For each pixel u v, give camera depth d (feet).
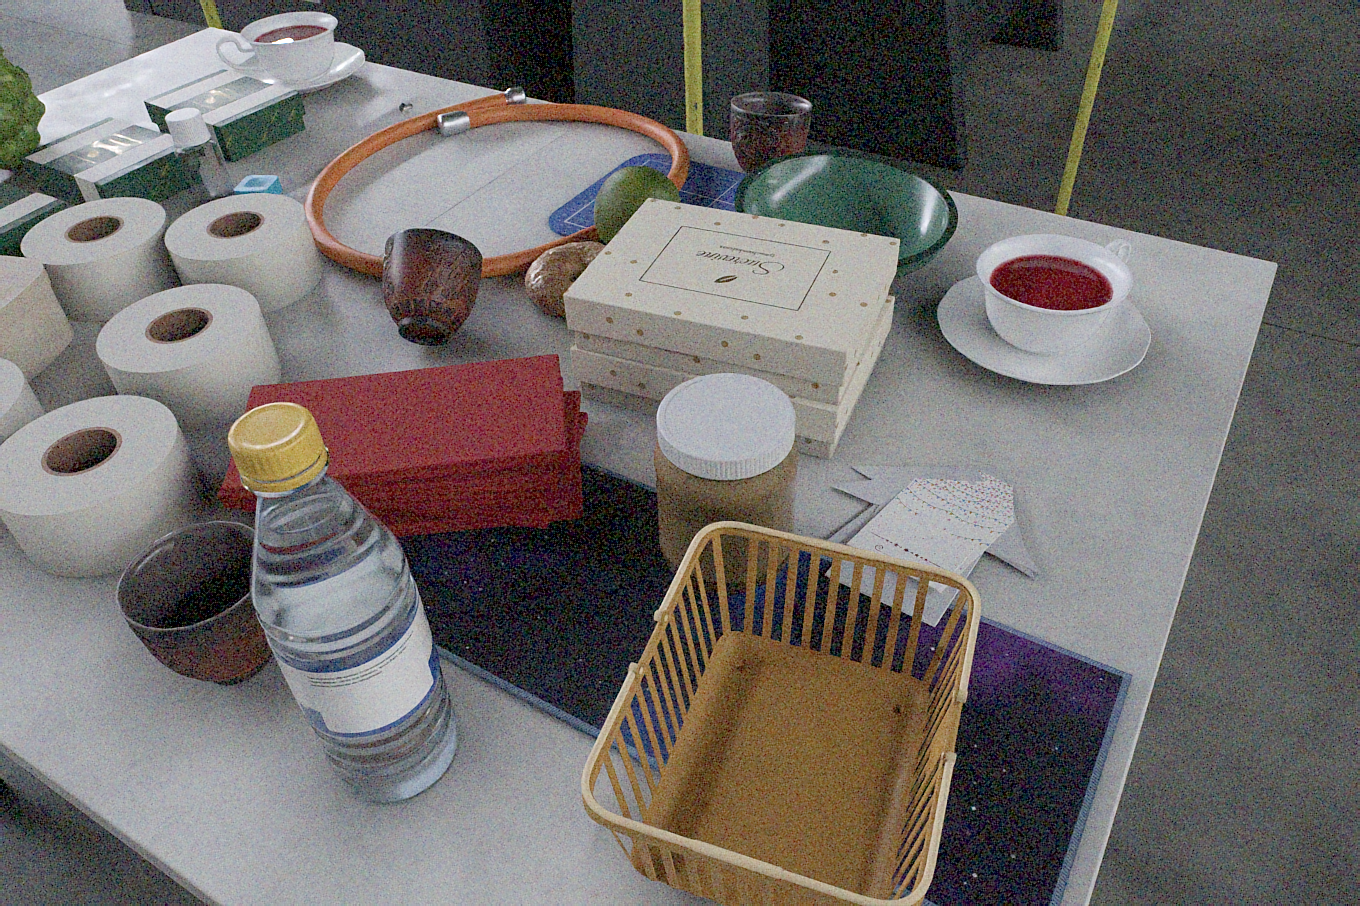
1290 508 5.546
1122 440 2.196
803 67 8.812
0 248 2.809
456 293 2.462
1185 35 10.790
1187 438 2.194
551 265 2.654
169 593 1.790
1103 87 9.851
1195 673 4.767
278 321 2.661
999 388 2.346
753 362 2.084
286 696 1.773
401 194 3.173
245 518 2.111
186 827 1.594
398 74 3.927
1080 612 1.850
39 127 3.666
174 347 2.278
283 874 1.531
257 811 1.610
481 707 1.742
